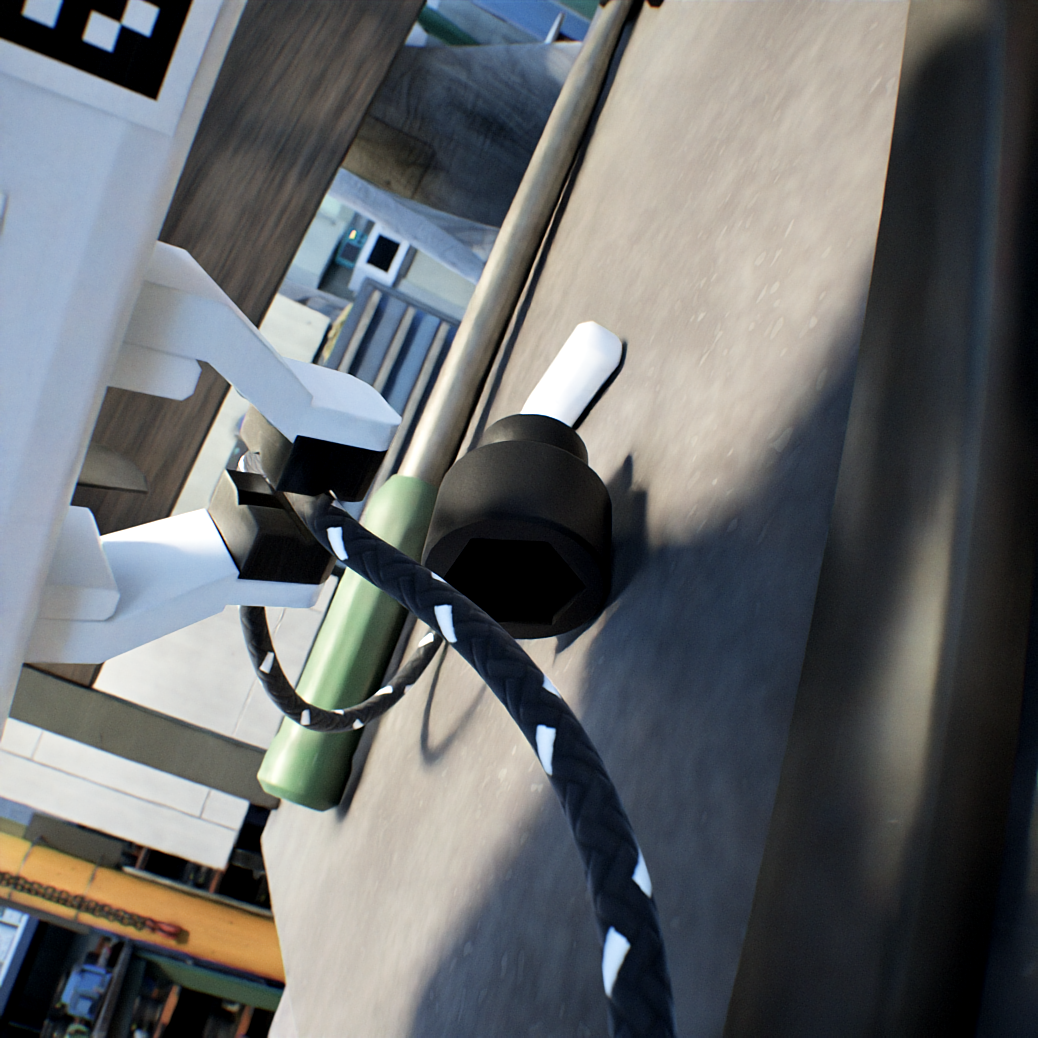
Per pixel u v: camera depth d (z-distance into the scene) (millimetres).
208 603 125
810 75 172
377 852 244
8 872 2246
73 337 85
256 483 135
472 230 640
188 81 77
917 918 58
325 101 585
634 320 221
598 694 149
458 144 753
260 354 106
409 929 190
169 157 81
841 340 120
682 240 210
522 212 395
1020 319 77
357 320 2502
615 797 86
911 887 59
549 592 173
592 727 145
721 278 174
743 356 149
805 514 111
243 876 4948
